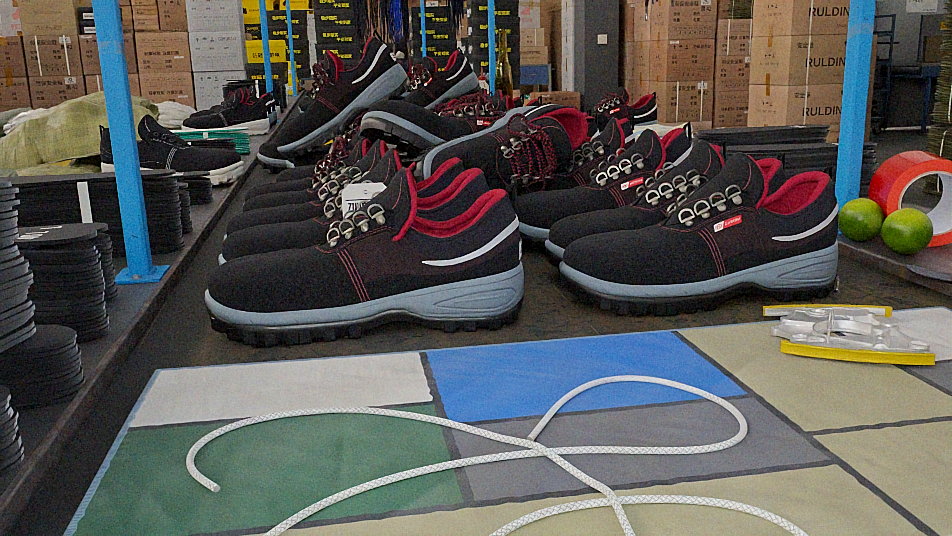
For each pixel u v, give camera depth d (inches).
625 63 324.89
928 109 389.74
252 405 24.69
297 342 29.75
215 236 48.90
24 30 256.22
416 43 240.59
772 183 37.16
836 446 21.15
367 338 30.38
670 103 293.30
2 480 20.69
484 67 222.81
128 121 38.03
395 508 18.83
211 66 267.37
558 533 17.67
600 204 41.68
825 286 33.42
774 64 211.63
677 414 23.26
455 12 136.95
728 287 32.37
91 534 18.14
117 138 38.09
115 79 37.47
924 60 380.89
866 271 37.41
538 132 43.94
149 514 18.88
